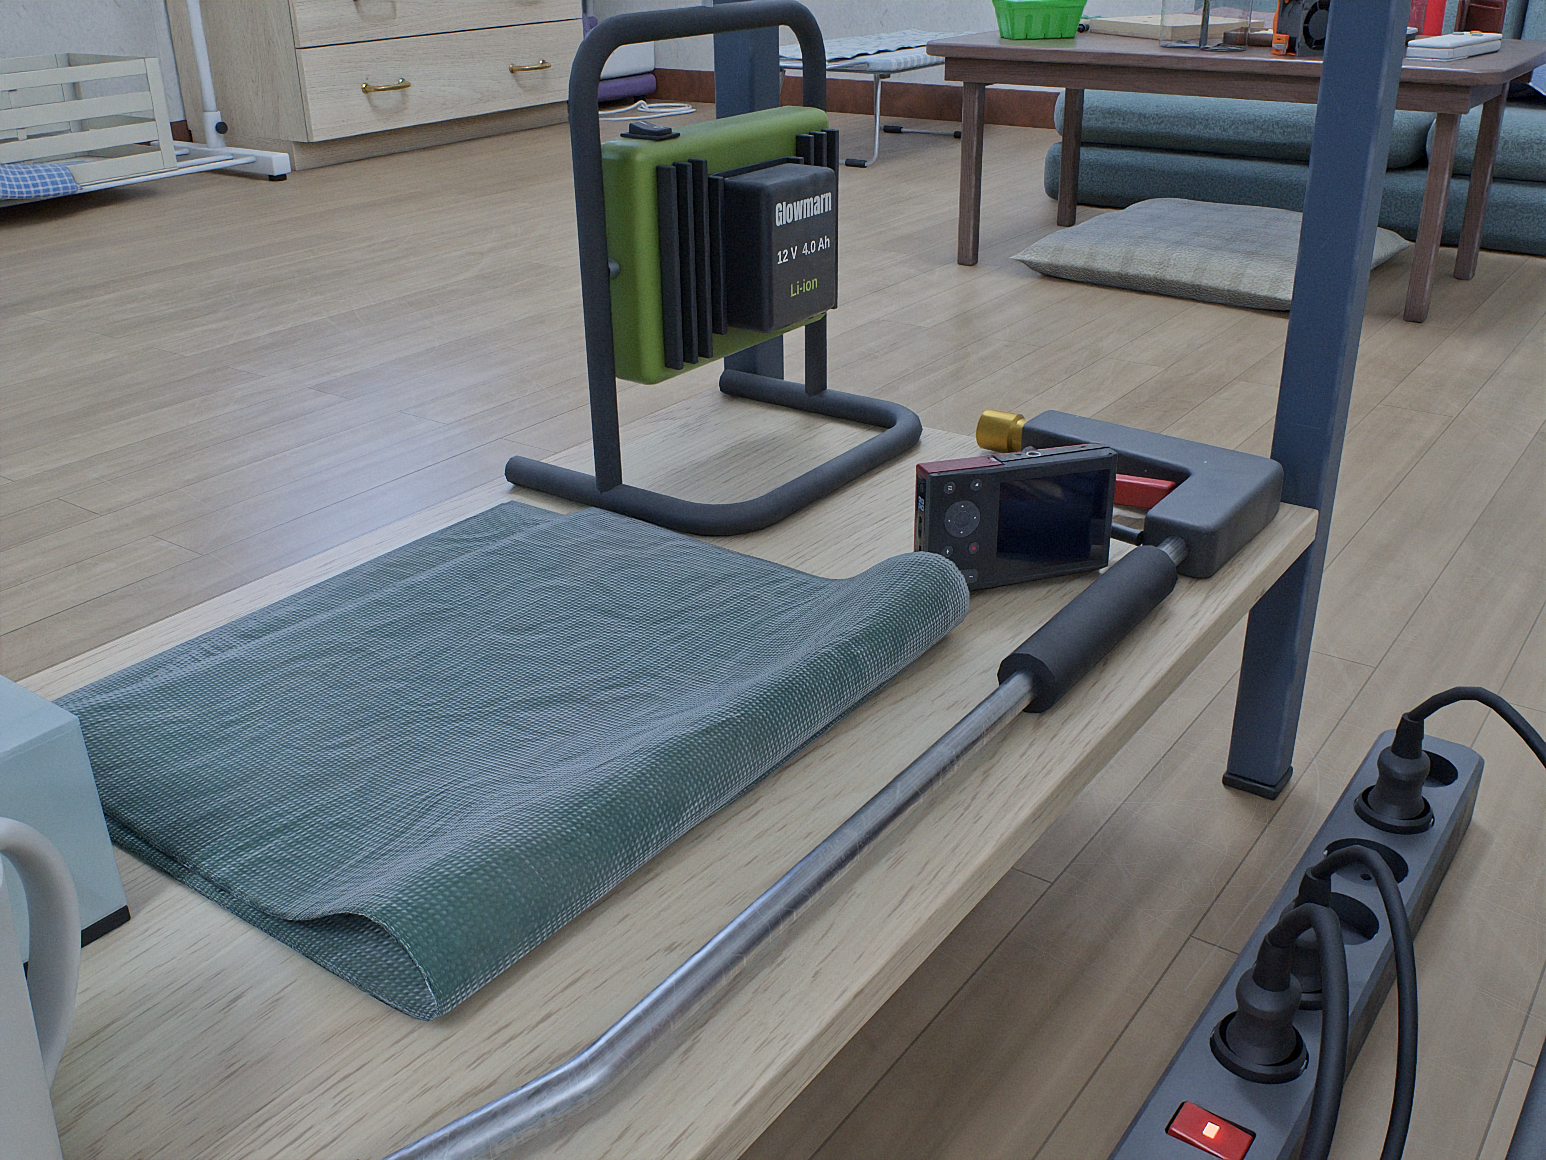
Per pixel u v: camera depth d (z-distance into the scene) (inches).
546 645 23.67
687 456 32.35
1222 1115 21.59
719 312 28.94
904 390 59.31
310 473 51.85
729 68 33.60
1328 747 33.95
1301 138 84.41
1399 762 27.80
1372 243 27.37
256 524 47.61
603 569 26.10
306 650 23.52
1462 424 54.44
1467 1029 25.37
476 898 16.35
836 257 31.83
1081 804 32.03
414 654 23.47
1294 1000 21.97
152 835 19.07
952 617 23.29
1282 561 27.48
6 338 69.71
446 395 59.87
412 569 26.40
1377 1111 23.70
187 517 48.28
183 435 55.95
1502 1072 24.41
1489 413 55.55
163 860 18.71
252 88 113.12
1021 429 31.23
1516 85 82.05
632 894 18.06
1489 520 46.05
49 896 14.07
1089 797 32.27
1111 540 27.71
